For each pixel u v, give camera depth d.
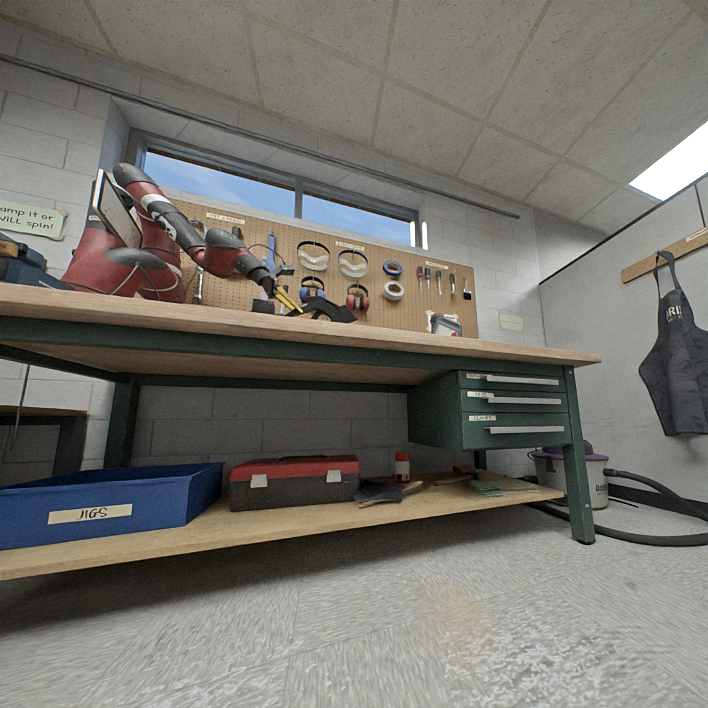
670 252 1.088
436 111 1.337
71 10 0.999
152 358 0.750
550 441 0.827
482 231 1.732
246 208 1.228
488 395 0.771
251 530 0.593
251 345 0.578
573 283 1.579
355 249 1.362
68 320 0.480
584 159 1.592
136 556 0.499
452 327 1.086
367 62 1.153
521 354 0.760
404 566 0.712
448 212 1.655
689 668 0.408
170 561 0.755
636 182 1.744
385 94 1.266
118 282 0.664
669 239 1.140
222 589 0.622
